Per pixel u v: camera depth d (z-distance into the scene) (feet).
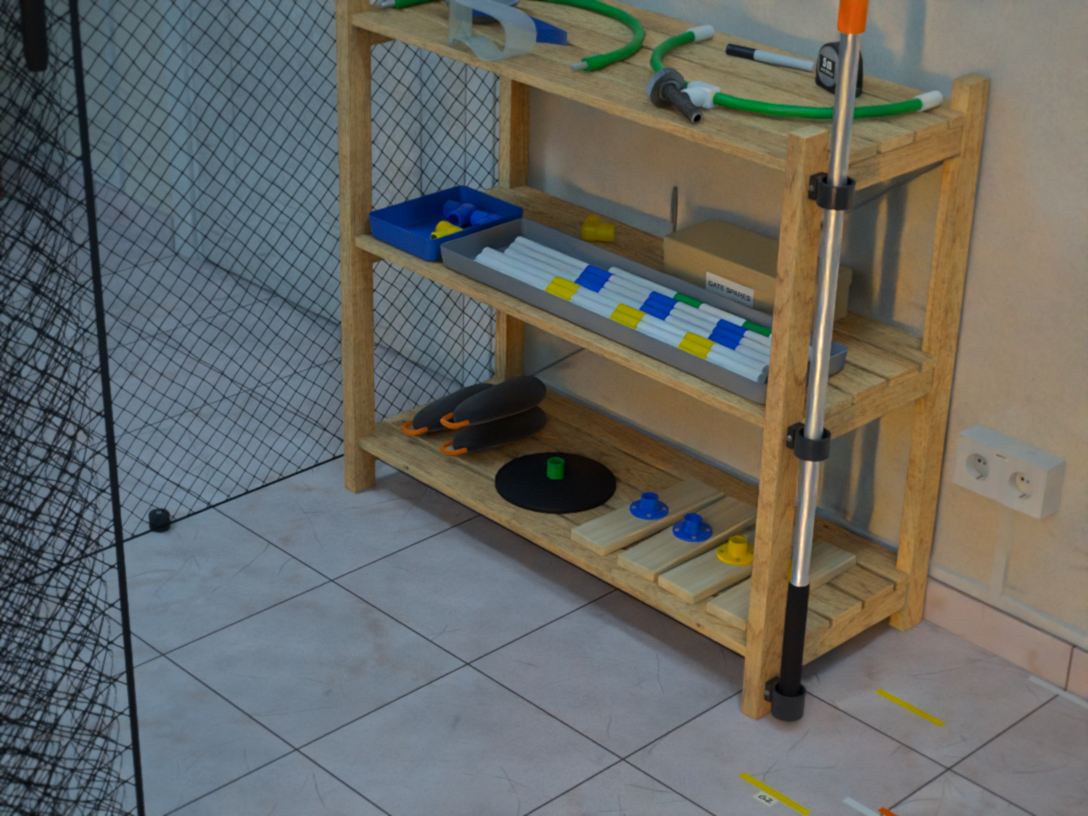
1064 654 9.561
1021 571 9.651
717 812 8.712
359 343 10.747
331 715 9.266
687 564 9.783
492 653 9.754
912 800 8.824
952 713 9.416
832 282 8.303
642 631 9.964
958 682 9.644
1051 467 9.205
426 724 9.224
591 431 11.131
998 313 9.309
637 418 11.269
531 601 10.181
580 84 9.068
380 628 9.923
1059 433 9.261
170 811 8.615
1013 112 8.936
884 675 9.680
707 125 8.611
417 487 11.197
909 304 9.664
